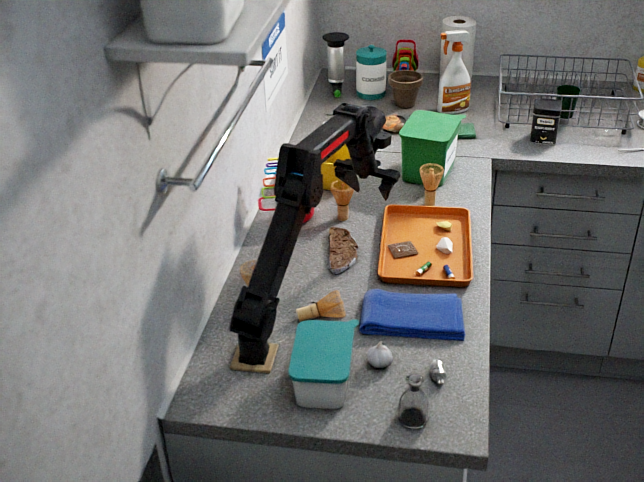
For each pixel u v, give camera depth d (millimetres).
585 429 2703
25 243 1031
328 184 2239
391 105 2699
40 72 1035
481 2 2757
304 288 1886
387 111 2661
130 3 1291
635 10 2684
